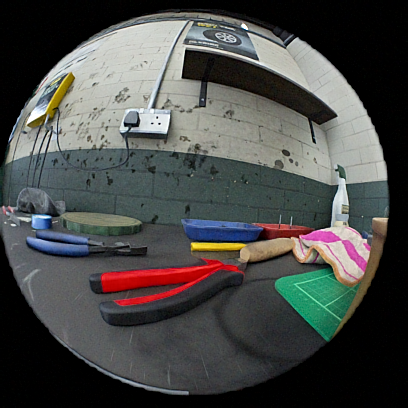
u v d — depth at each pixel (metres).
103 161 0.450
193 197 0.486
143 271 0.109
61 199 0.426
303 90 0.377
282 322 0.063
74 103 0.423
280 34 0.511
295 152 0.539
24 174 0.382
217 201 0.495
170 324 0.068
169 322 0.070
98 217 0.320
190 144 0.485
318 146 0.563
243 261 0.165
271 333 0.055
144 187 0.468
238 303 0.094
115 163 0.456
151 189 0.470
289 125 0.538
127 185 0.461
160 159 0.474
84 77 0.421
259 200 0.513
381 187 0.197
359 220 0.361
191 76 0.465
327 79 0.369
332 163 0.554
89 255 0.142
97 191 0.448
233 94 0.507
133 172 0.463
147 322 0.064
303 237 0.221
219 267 0.135
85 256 0.136
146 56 0.461
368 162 0.285
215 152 0.495
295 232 0.320
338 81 0.269
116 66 0.444
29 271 0.054
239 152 0.505
